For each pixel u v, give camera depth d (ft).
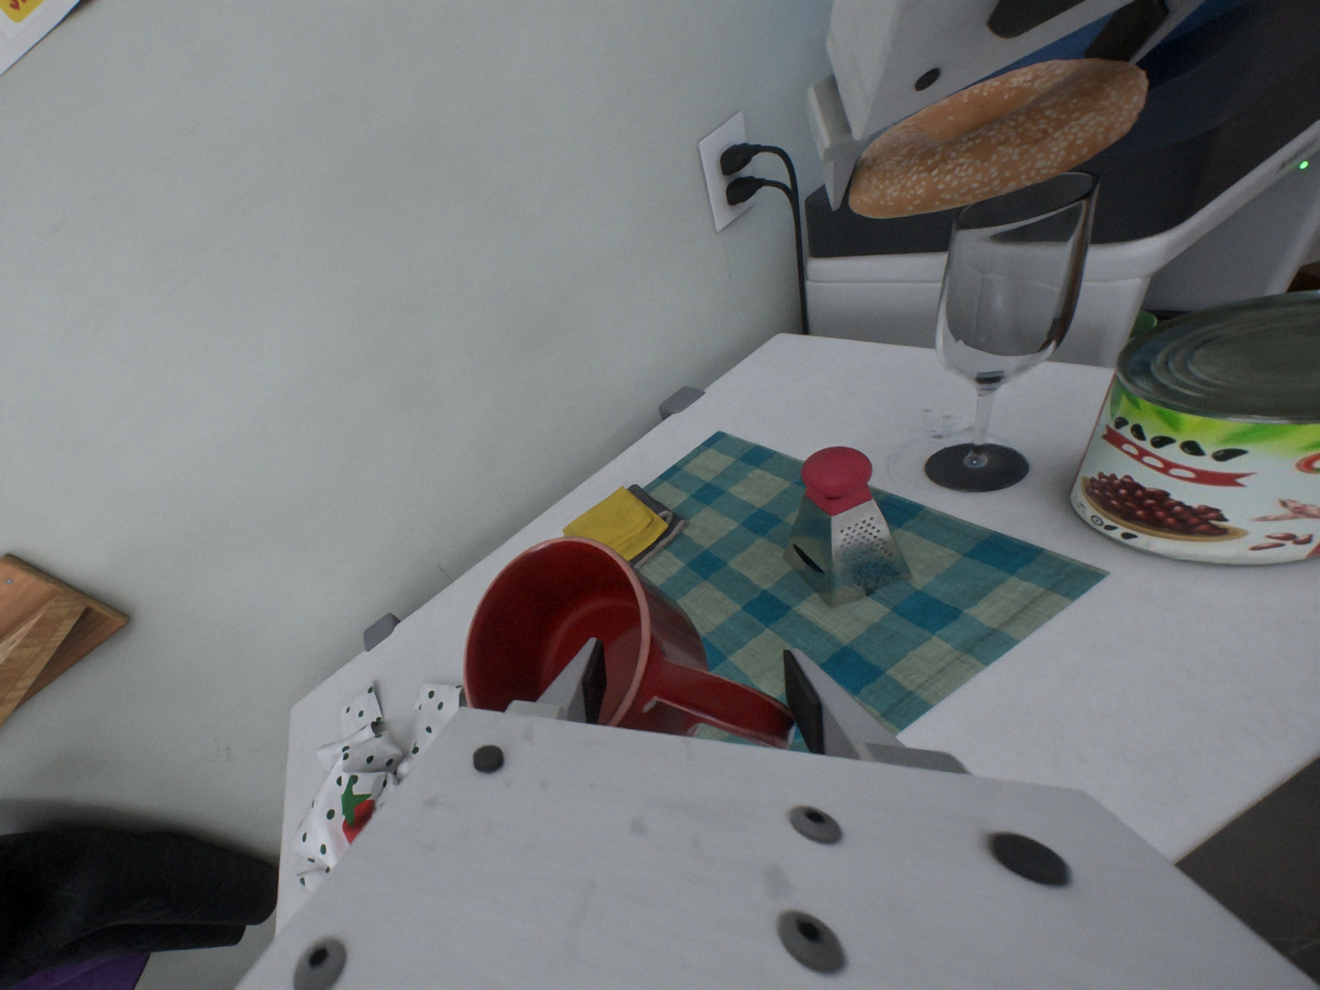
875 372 1.571
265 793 2.686
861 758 0.273
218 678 2.194
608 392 2.209
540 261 1.806
